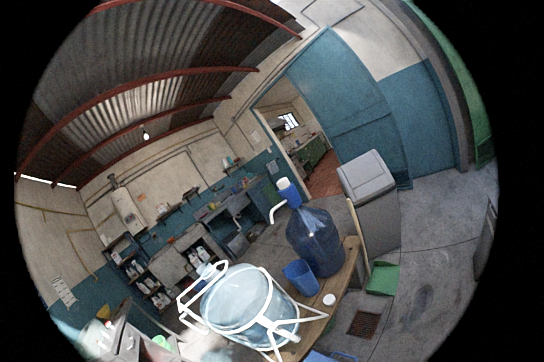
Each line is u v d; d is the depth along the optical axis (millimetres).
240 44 1035
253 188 2686
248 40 1009
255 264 1830
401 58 502
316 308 495
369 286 671
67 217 693
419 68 402
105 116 808
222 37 820
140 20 226
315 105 1528
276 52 1400
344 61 903
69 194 887
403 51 422
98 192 1503
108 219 1555
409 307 298
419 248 546
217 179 2950
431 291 232
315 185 3125
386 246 765
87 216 1259
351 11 454
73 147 628
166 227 2175
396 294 453
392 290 501
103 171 1610
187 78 1239
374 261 767
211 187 2839
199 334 953
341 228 1458
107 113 802
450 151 519
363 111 1106
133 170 1992
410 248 622
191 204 2535
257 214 2806
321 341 512
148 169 2138
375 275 709
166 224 2187
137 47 433
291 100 5283
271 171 2757
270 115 4448
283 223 2475
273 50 1351
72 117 362
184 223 2381
